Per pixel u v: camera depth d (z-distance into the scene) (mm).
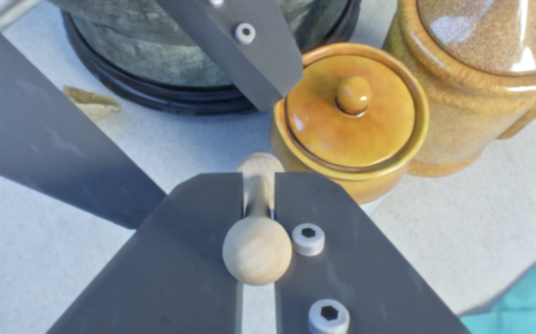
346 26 459
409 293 73
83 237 409
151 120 455
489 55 273
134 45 382
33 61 485
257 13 143
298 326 67
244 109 435
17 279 395
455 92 300
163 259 79
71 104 124
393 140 275
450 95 302
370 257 80
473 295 385
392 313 70
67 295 389
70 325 67
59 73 478
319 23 408
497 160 433
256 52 141
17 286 392
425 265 395
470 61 276
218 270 77
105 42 400
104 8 289
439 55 281
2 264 400
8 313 383
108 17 300
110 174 125
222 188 97
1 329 379
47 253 403
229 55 148
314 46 432
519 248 400
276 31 144
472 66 277
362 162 271
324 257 80
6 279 395
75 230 411
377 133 274
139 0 274
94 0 283
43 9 512
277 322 87
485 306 381
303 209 91
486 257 397
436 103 310
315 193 96
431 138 349
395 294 73
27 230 412
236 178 100
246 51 141
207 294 72
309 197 95
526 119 366
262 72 141
